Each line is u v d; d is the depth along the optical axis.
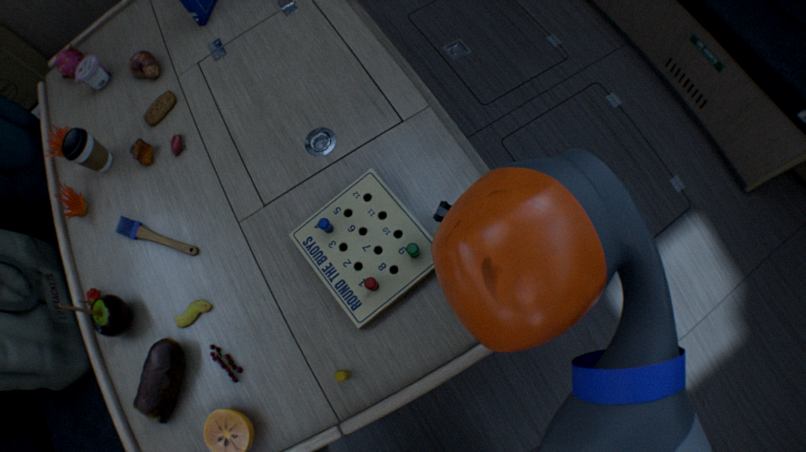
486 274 0.265
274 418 0.625
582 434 0.269
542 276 0.261
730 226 1.215
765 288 1.134
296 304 0.668
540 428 1.179
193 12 0.820
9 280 0.843
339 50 0.781
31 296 0.873
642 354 0.274
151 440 0.645
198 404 0.650
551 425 0.317
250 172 0.743
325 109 0.751
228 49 0.832
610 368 0.293
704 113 1.260
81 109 0.880
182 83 0.830
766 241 1.172
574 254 0.269
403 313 0.637
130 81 0.866
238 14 0.856
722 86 1.111
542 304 0.262
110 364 0.696
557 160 0.315
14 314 0.794
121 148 0.818
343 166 0.716
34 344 0.814
